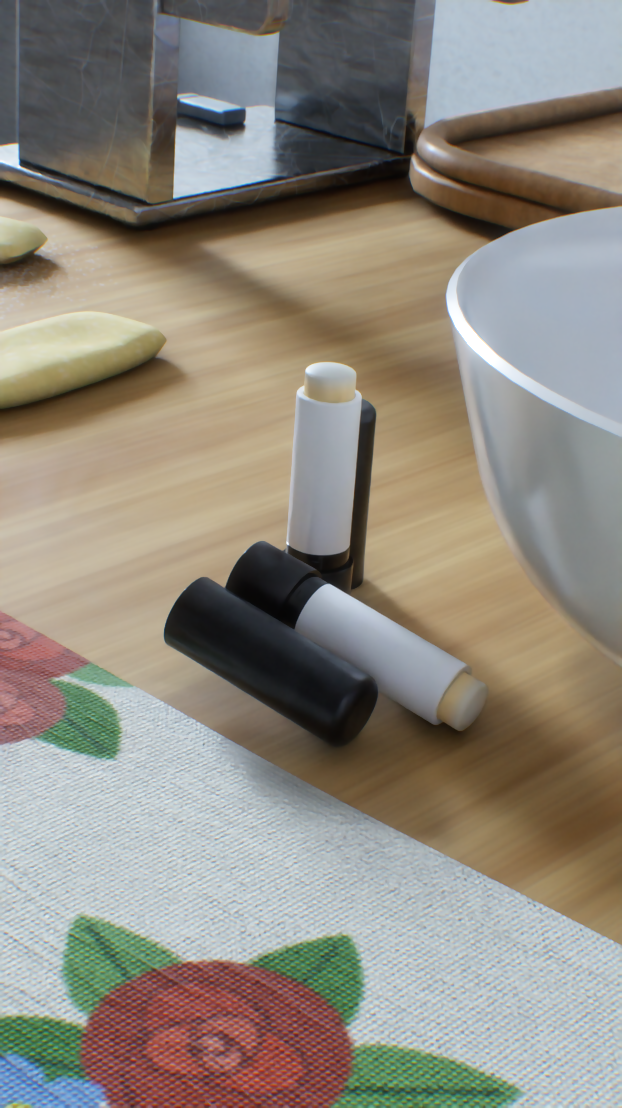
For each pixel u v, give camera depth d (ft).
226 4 2.714
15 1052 1.251
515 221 2.992
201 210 2.990
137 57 2.842
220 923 1.388
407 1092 1.239
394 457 2.203
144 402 2.308
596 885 1.466
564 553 1.491
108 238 2.904
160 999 1.308
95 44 2.894
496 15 5.711
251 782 1.560
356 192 3.232
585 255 1.884
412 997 1.327
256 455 2.182
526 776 1.601
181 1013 1.296
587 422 1.389
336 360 2.483
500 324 1.767
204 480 2.110
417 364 2.489
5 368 2.271
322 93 3.368
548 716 1.693
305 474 1.756
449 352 2.538
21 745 1.588
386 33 3.240
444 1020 1.306
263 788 1.553
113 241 2.891
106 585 1.867
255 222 3.032
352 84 3.318
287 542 1.802
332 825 1.511
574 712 1.702
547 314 1.848
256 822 1.508
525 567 1.590
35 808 1.506
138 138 2.884
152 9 2.796
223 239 2.937
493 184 3.009
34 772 1.553
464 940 1.388
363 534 1.878
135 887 1.421
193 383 2.375
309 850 1.478
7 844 1.460
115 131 2.914
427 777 1.590
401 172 3.297
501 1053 1.279
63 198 2.998
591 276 1.892
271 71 6.364
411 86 3.241
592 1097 1.246
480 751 1.632
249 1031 1.284
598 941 1.397
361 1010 1.311
